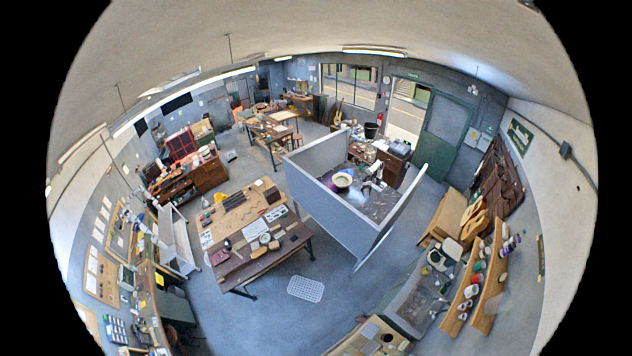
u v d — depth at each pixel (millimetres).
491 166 1569
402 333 895
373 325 915
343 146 2292
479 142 2165
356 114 4798
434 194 3082
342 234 1397
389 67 3101
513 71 300
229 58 1926
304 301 1746
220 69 744
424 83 2661
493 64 454
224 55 1442
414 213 2753
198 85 688
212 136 4298
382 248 2299
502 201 874
